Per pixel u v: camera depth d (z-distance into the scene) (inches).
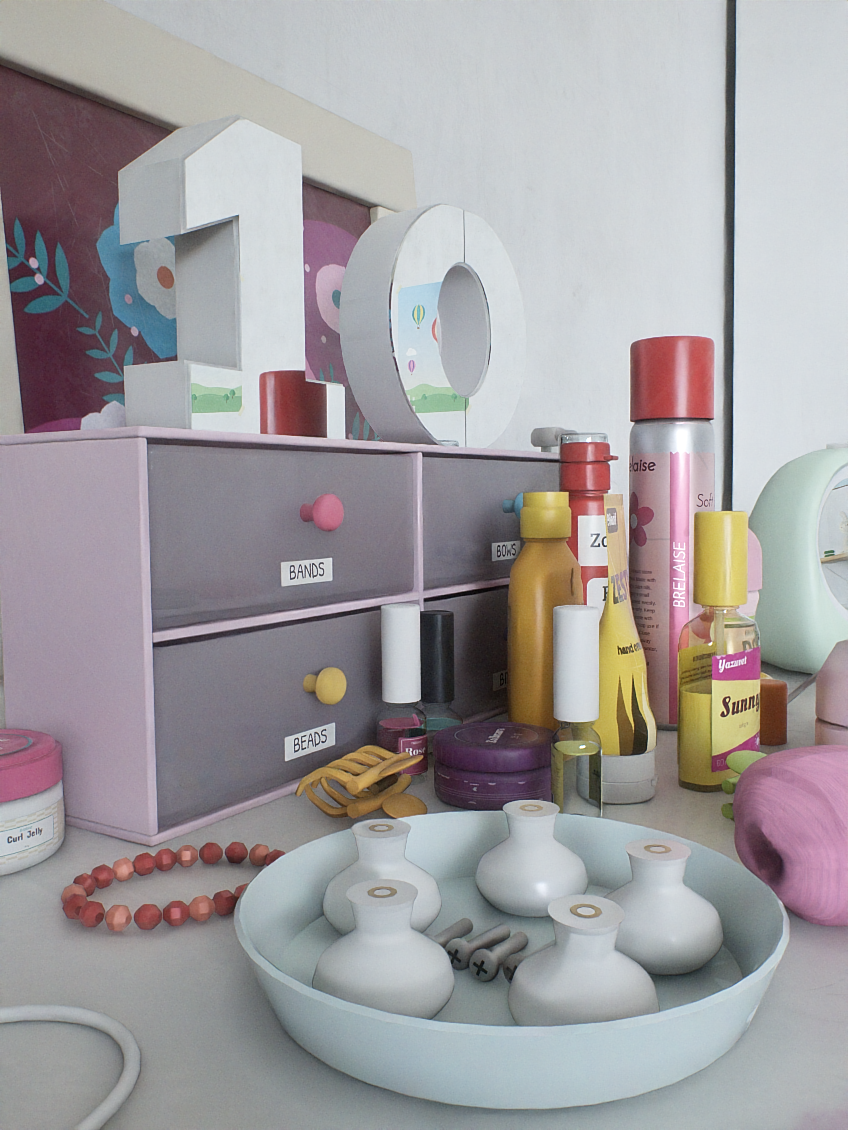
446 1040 7.92
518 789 15.99
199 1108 8.38
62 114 19.17
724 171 54.60
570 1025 7.87
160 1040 9.44
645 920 10.18
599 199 41.19
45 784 13.94
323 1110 8.33
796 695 22.78
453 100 31.81
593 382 41.15
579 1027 7.86
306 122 24.82
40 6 18.56
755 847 11.95
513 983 9.06
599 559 20.87
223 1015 9.88
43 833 13.90
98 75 19.56
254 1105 8.41
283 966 10.53
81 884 12.67
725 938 10.91
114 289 19.88
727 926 10.96
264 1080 8.77
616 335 42.98
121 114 20.37
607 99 41.60
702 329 52.23
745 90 52.88
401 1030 8.03
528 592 18.65
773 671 28.41
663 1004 9.68
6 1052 9.26
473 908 11.98
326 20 26.56
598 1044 7.91
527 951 10.83
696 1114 8.22
